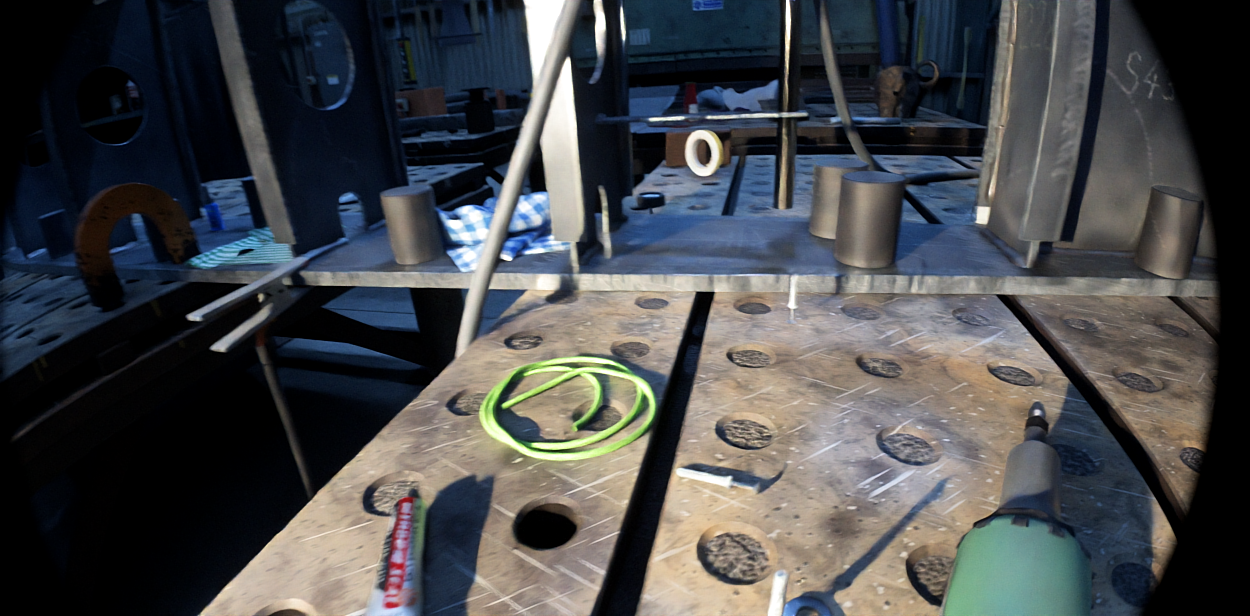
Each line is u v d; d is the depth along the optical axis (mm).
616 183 939
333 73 7947
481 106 3130
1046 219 606
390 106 1060
